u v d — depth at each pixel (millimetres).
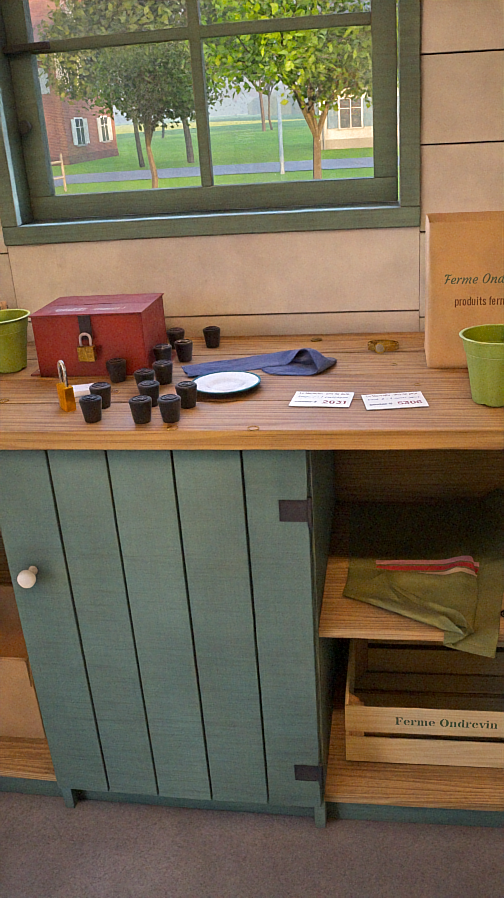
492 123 1540
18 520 1417
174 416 1301
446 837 1586
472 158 1572
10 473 1381
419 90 1526
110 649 1500
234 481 1322
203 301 1768
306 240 1683
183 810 1697
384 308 1714
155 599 1438
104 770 1629
